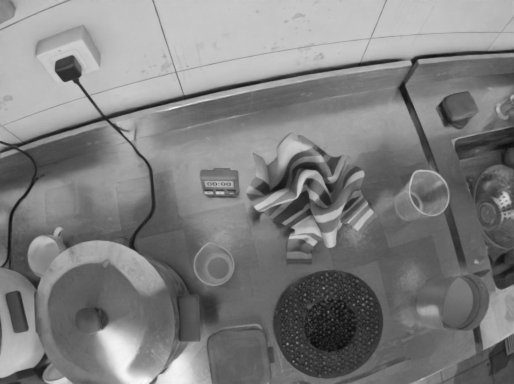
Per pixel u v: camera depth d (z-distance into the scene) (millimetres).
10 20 408
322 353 657
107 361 485
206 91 764
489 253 987
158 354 501
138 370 489
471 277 634
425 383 1395
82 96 655
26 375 611
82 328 470
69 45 472
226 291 736
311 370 648
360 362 650
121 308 508
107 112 736
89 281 518
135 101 728
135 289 518
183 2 502
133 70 628
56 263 537
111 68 603
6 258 738
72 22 467
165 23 536
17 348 556
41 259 735
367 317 674
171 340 511
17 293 567
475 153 1053
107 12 474
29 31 446
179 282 672
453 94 832
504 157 1066
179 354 647
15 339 551
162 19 525
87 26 486
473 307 648
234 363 561
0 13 351
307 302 687
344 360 652
